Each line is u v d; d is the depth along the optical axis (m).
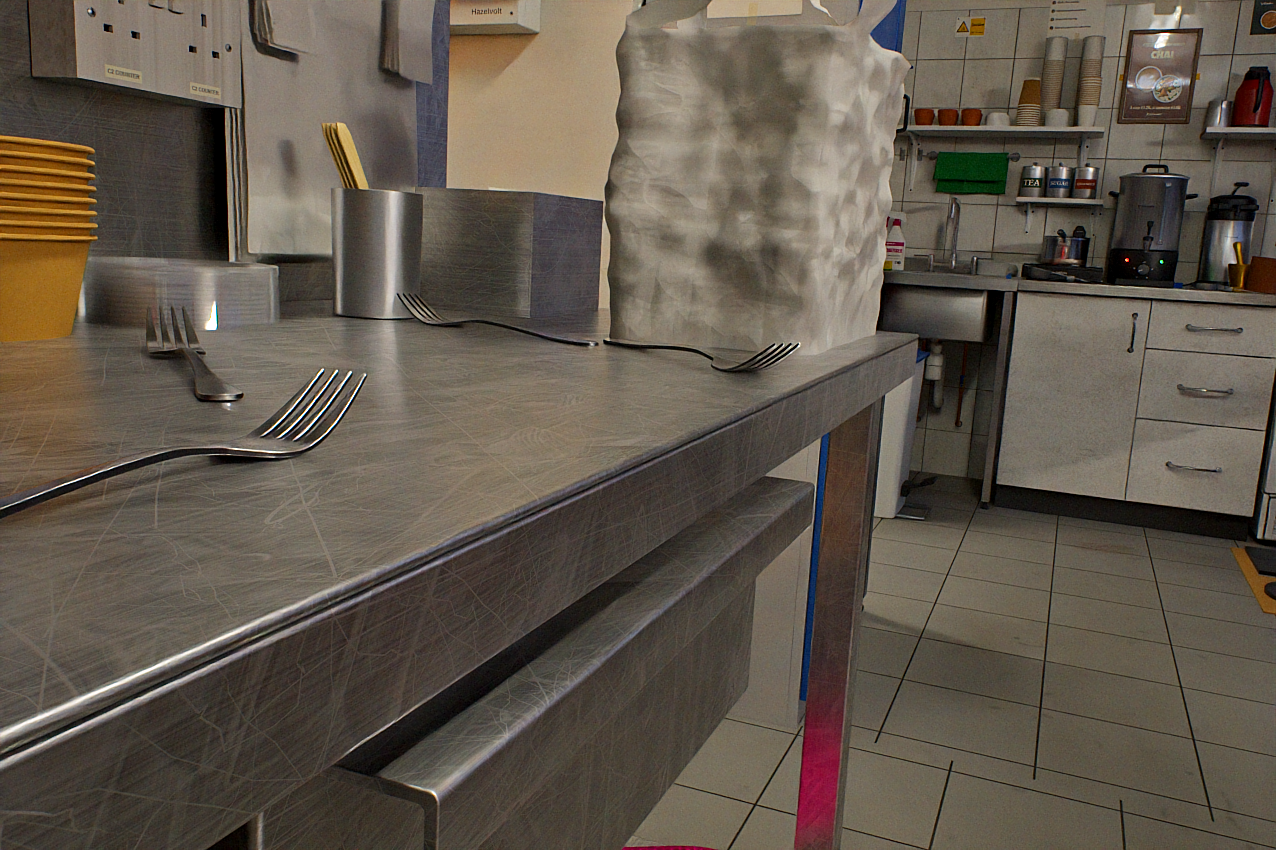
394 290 0.837
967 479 4.704
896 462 3.881
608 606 0.368
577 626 0.348
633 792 0.464
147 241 0.814
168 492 0.287
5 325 0.572
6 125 0.701
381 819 0.282
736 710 2.218
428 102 1.131
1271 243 4.184
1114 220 4.380
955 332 4.164
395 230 0.828
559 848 0.395
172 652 0.183
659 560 0.424
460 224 0.954
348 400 0.368
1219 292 3.745
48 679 0.170
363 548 0.247
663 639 0.373
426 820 0.243
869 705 2.306
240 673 0.196
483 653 0.281
